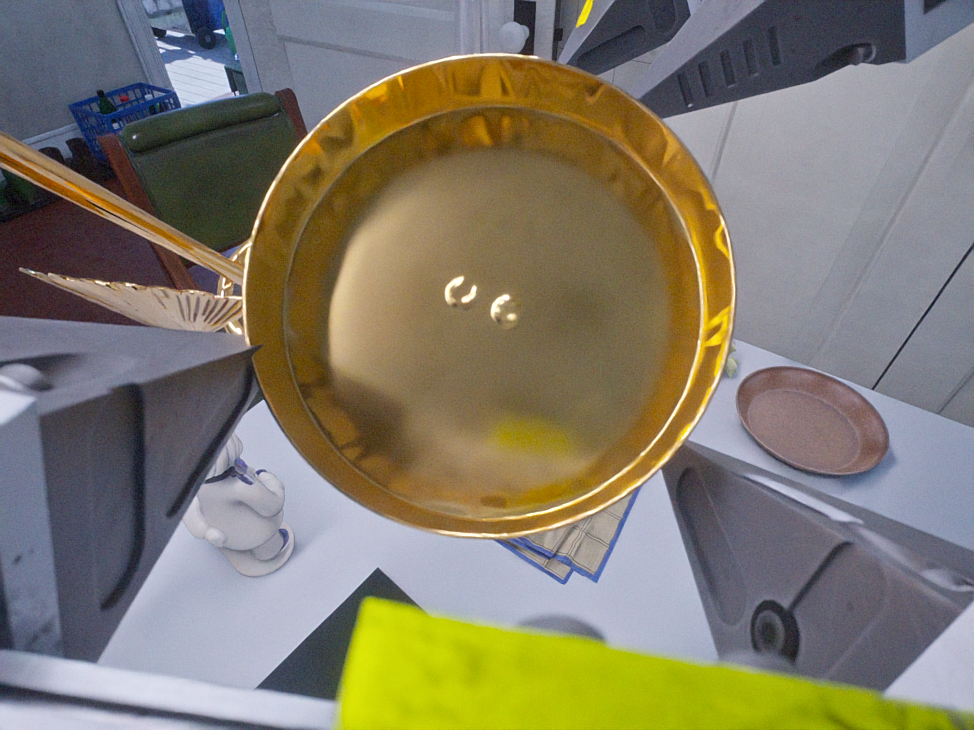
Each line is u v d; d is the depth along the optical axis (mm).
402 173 107
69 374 58
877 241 763
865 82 664
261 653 436
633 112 94
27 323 67
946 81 627
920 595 55
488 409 100
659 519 520
